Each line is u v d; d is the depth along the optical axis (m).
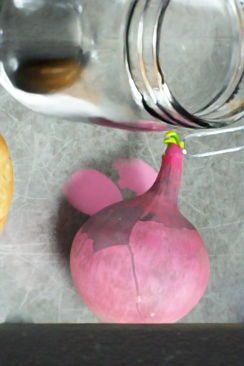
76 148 0.461
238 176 0.540
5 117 0.431
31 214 0.449
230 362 0.053
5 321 0.061
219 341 0.055
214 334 0.056
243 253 0.553
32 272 0.455
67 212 0.463
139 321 0.429
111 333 0.056
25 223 0.448
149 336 0.056
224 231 0.539
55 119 0.450
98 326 0.057
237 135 0.534
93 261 0.425
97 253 0.424
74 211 0.466
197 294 0.436
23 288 0.453
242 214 0.547
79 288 0.438
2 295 0.445
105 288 0.423
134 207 0.438
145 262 0.418
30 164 0.444
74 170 0.462
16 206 0.443
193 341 0.055
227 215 0.539
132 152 0.485
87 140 0.465
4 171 0.404
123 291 0.420
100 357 0.053
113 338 0.055
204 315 0.539
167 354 0.054
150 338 0.055
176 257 0.423
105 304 0.427
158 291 0.420
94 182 0.471
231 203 0.540
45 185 0.452
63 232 0.463
